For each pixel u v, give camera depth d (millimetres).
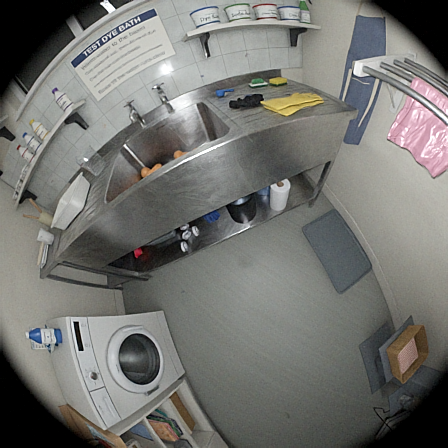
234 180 533
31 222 459
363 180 692
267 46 435
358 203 819
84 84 278
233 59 490
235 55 470
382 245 682
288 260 1041
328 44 296
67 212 423
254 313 934
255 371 728
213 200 589
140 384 399
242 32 346
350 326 702
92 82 296
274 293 965
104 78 319
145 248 1133
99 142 585
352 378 481
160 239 1032
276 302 934
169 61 407
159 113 636
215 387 702
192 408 545
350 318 729
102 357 356
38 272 432
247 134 373
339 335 700
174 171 393
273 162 519
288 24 243
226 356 823
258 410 539
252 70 570
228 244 1201
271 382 658
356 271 833
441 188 195
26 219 413
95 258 574
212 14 193
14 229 292
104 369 317
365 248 859
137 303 1137
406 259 480
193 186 482
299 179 1080
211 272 1133
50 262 418
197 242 1047
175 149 803
